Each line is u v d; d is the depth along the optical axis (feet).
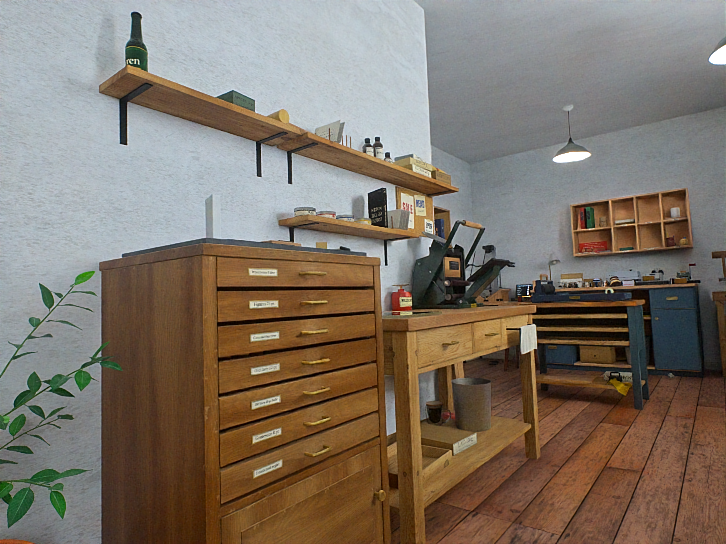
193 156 5.142
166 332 3.499
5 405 3.652
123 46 4.602
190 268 3.321
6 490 2.478
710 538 5.171
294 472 3.844
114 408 3.993
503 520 5.756
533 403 7.869
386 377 7.758
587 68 12.600
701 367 14.191
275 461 3.627
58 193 4.053
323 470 4.059
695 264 15.561
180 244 3.594
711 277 15.715
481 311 6.264
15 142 3.827
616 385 11.155
